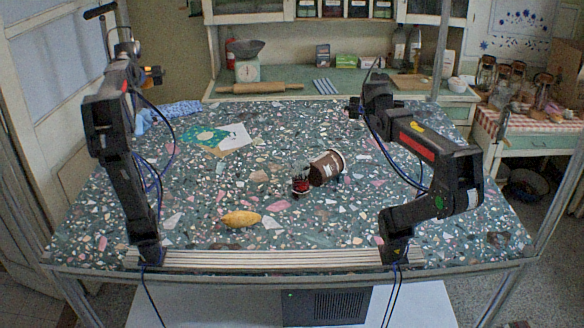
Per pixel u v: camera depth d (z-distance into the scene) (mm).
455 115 1922
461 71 2317
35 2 1242
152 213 890
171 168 1310
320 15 1815
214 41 2016
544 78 1706
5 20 1106
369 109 854
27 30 1217
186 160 1351
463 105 1880
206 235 1030
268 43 2180
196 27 2133
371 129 874
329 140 1448
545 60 2243
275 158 1350
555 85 2038
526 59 2247
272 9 1838
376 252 938
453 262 917
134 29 2113
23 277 1762
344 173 1265
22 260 1643
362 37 2167
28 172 1350
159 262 909
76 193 1675
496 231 1000
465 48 2221
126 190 772
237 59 1940
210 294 1614
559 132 1808
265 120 1597
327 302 1368
